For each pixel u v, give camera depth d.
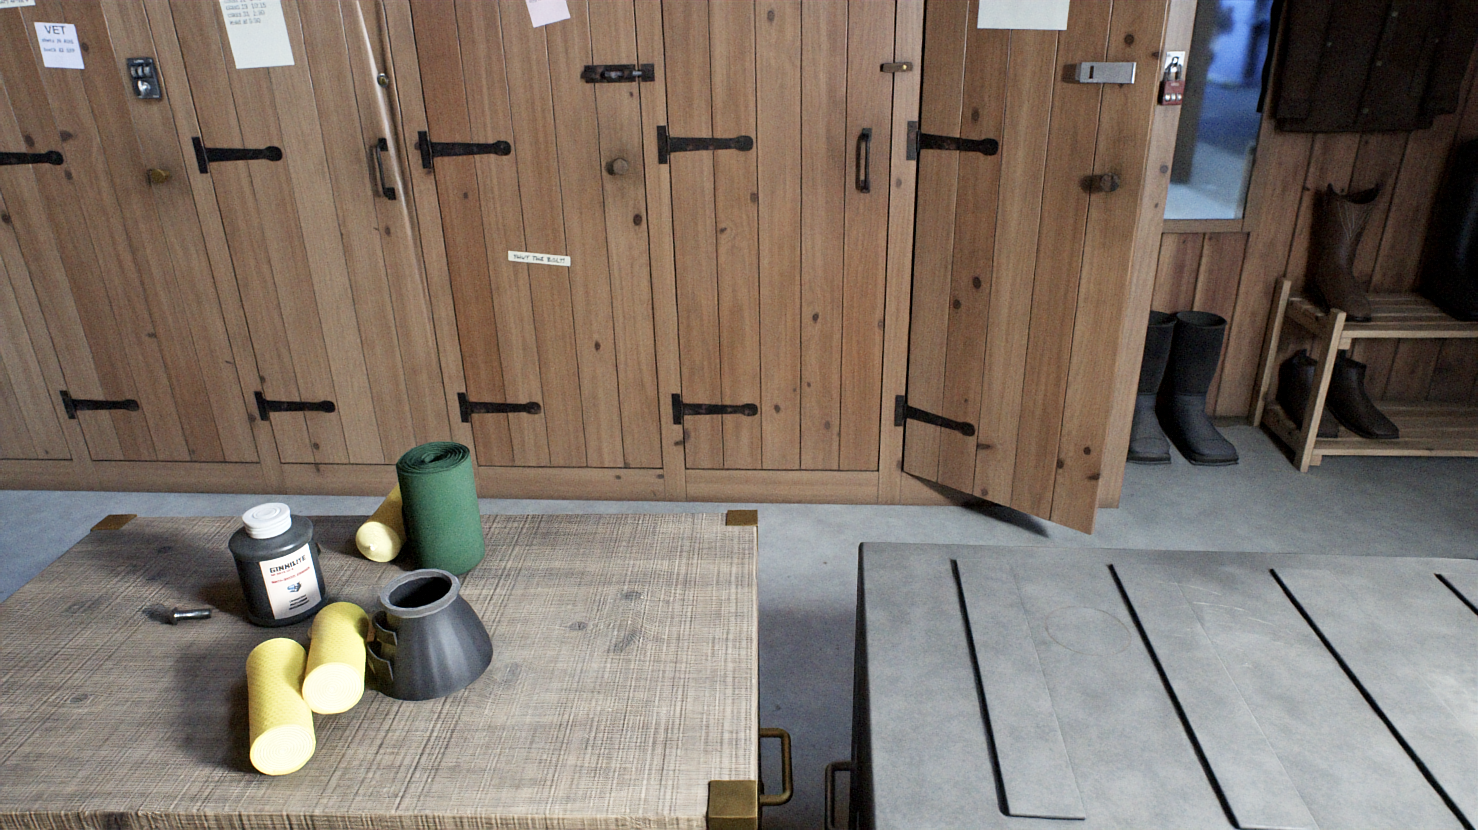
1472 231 2.611
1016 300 2.158
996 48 2.003
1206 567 1.210
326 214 2.395
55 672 1.009
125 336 2.586
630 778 0.849
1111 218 1.950
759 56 2.155
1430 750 0.903
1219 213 2.770
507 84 2.230
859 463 2.551
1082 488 2.193
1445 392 2.943
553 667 0.996
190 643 1.050
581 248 2.375
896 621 1.127
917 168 2.477
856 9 2.098
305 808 0.826
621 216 2.334
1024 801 0.861
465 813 0.818
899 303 2.363
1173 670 1.020
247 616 1.094
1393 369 2.928
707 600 1.100
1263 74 2.609
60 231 2.476
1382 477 2.654
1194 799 0.863
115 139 2.362
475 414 2.591
